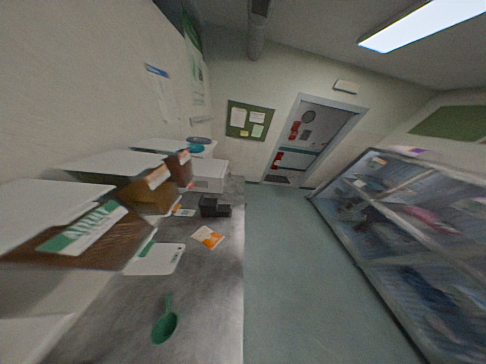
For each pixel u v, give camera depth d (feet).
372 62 3.785
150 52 1.722
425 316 3.062
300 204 8.015
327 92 4.744
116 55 1.304
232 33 3.559
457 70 3.382
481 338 3.186
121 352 1.225
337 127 9.496
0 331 0.553
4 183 0.722
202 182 3.205
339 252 5.406
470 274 2.596
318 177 8.781
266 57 3.959
